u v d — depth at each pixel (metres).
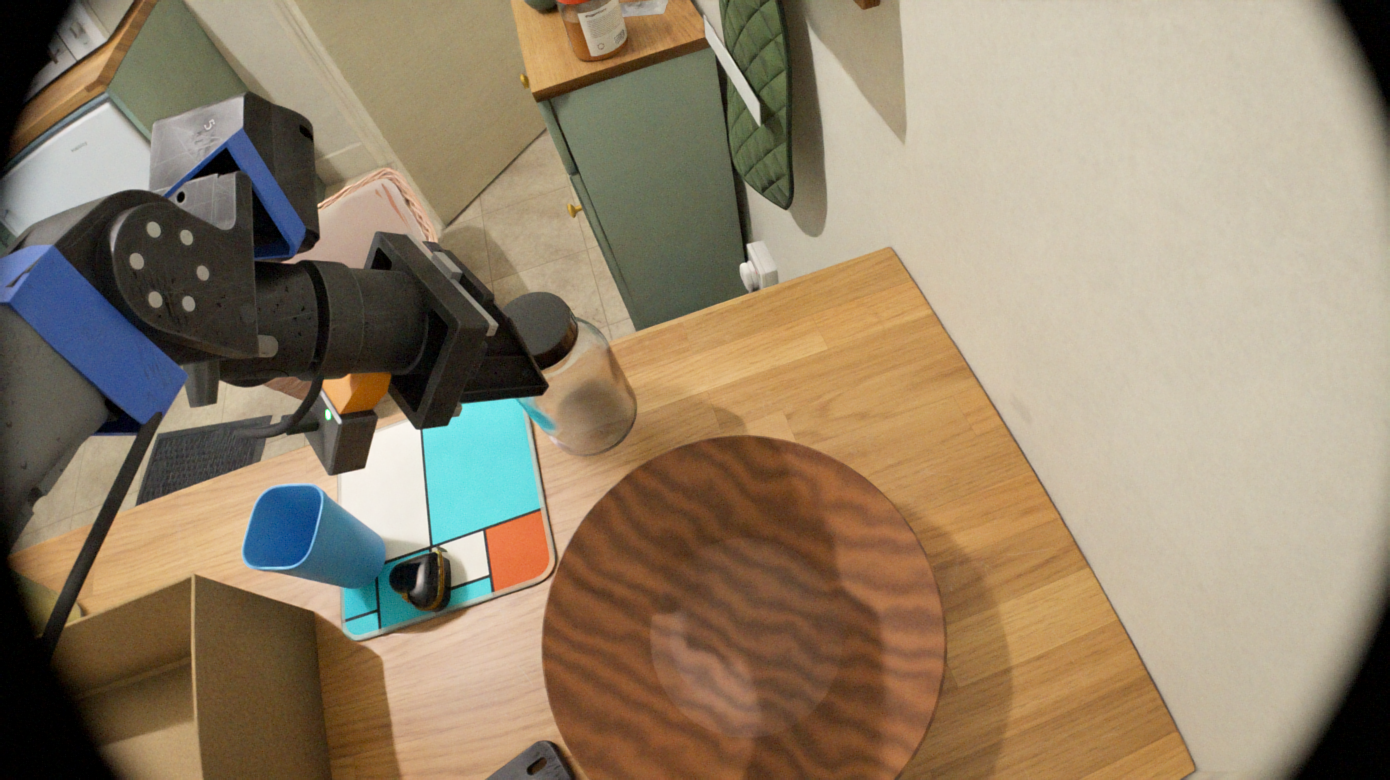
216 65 1.746
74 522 1.668
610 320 1.752
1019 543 0.443
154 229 0.191
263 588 0.509
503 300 1.850
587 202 1.160
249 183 0.238
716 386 0.548
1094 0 0.261
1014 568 0.435
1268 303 0.227
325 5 1.424
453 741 0.427
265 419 1.748
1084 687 0.387
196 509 0.561
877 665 0.384
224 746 0.341
